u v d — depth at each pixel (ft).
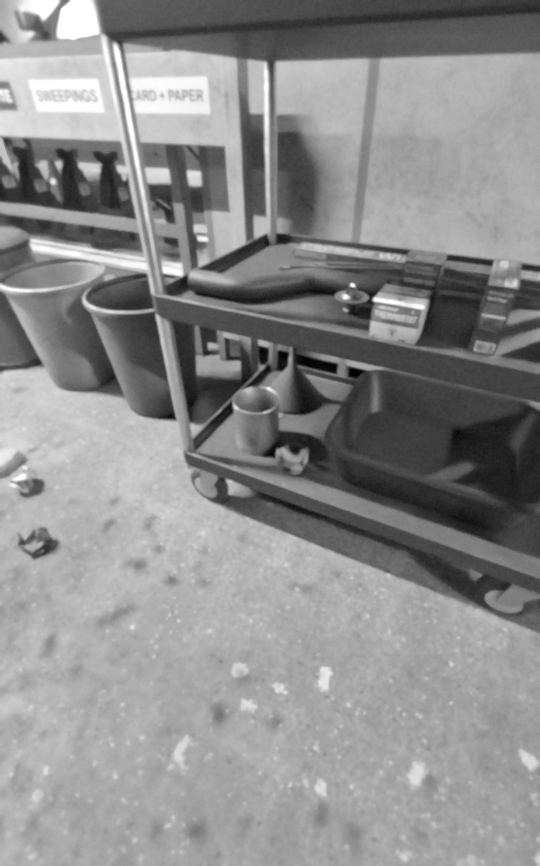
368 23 1.255
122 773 1.984
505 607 2.502
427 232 3.326
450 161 3.003
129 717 2.163
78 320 4.068
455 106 2.821
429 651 2.420
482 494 2.264
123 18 1.527
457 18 1.171
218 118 3.298
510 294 1.675
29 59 3.716
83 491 3.404
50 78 3.730
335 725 2.135
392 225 3.409
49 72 3.702
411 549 2.966
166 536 3.055
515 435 3.031
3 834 1.820
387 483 2.593
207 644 2.452
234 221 3.627
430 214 3.246
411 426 3.262
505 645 2.447
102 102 3.643
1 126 4.263
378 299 1.885
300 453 2.887
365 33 1.445
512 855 1.769
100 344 4.386
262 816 1.865
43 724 2.139
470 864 1.748
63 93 3.756
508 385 1.670
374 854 1.771
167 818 1.860
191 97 3.296
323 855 1.769
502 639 2.474
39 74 3.755
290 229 3.801
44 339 4.109
